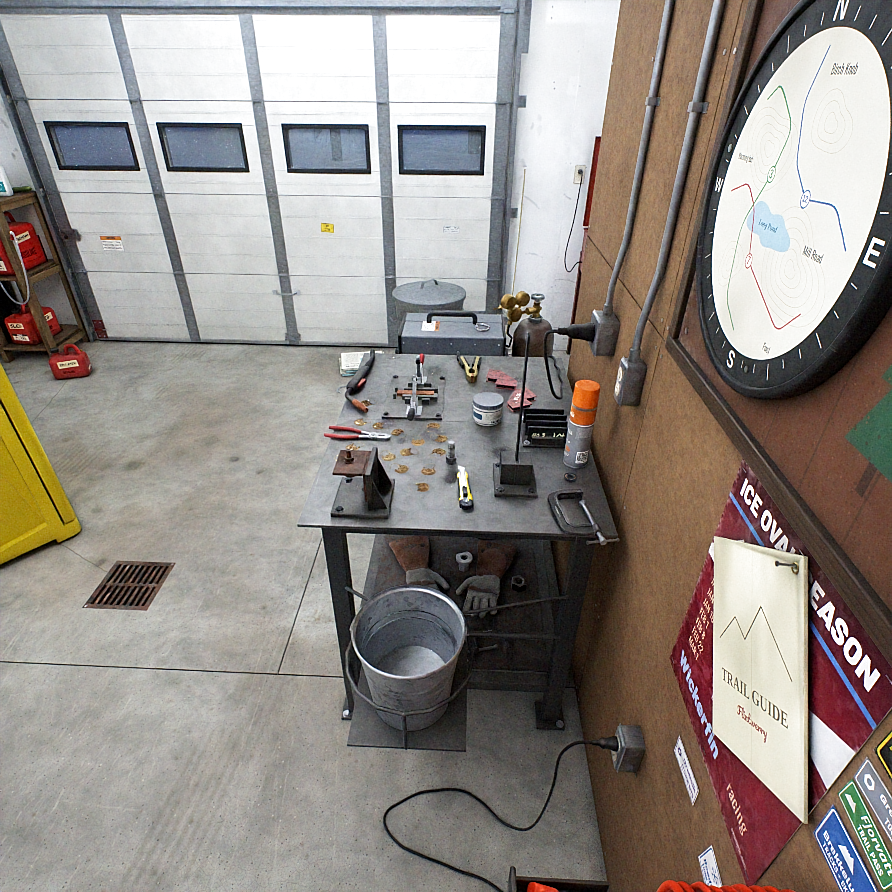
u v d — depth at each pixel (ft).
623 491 4.650
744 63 2.703
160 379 12.632
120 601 7.355
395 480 4.877
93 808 5.240
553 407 5.972
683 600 3.353
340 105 11.284
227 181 12.166
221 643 6.770
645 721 3.951
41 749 5.695
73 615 7.108
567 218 12.419
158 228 12.782
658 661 3.734
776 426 2.366
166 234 12.841
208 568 7.798
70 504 8.141
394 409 5.864
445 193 12.095
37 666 6.493
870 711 1.814
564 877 4.808
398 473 4.963
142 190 12.348
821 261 2.011
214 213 12.545
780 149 2.299
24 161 12.291
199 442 10.474
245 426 10.960
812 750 2.100
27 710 6.043
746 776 2.564
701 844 3.016
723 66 3.034
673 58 3.795
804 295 2.106
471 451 5.261
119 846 4.983
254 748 5.715
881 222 1.725
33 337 13.106
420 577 6.663
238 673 6.431
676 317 3.426
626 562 4.508
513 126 11.230
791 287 2.192
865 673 1.842
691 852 3.137
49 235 12.911
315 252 12.916
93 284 13.584
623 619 4.542
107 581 7.607
